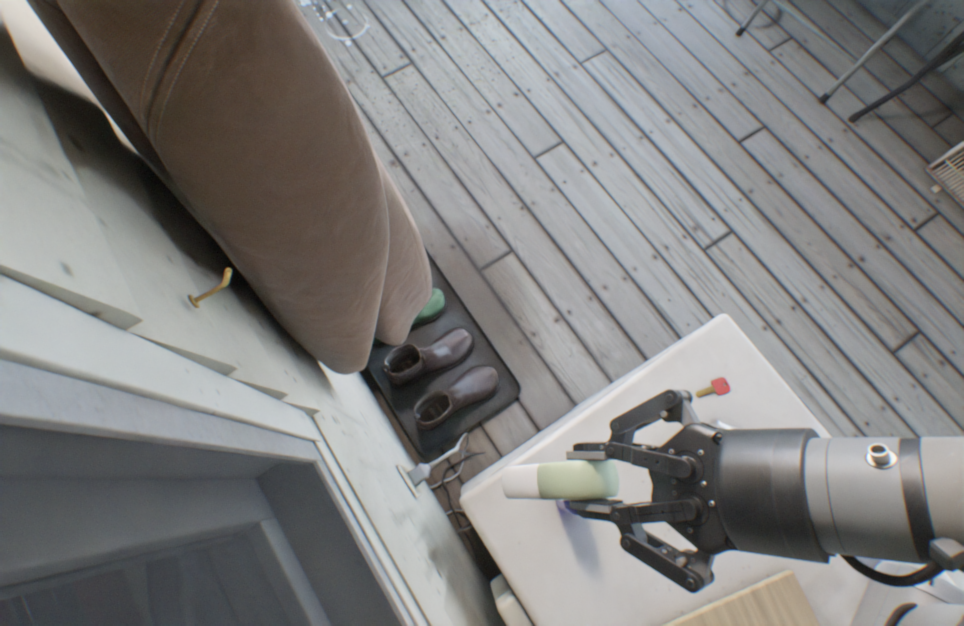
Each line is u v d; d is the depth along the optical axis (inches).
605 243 67.28
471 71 76.14
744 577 24.37
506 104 74.28
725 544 12.07
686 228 68.19
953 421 60.51
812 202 69.95
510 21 79.50
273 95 10.69
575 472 15.07
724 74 76.92
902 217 69.47
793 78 76.95
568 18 79.94
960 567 8.63
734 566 24.52
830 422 60.22
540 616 23.69
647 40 78.79
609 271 66.00
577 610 23.80
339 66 76.01
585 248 66.99
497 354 61.72
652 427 26.61
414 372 56.03
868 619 18.00
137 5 8.26
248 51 9.69
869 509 9.53
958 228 69.09
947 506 8.73
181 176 11.80
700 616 23.33
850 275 66.48
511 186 69.81
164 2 8.36
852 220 69.16
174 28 8.75
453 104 74.04
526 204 68.95
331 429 21.26
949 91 76.76
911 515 9.09
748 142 72.97
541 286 65.14
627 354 62.47
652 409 13.79
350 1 80.27
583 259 66.47
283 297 17.57
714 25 80.09
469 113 73.63
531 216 68.37
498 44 77.94
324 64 11.34
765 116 74.53
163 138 10.71
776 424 26.77
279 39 9.95
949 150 73.26
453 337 60.41
